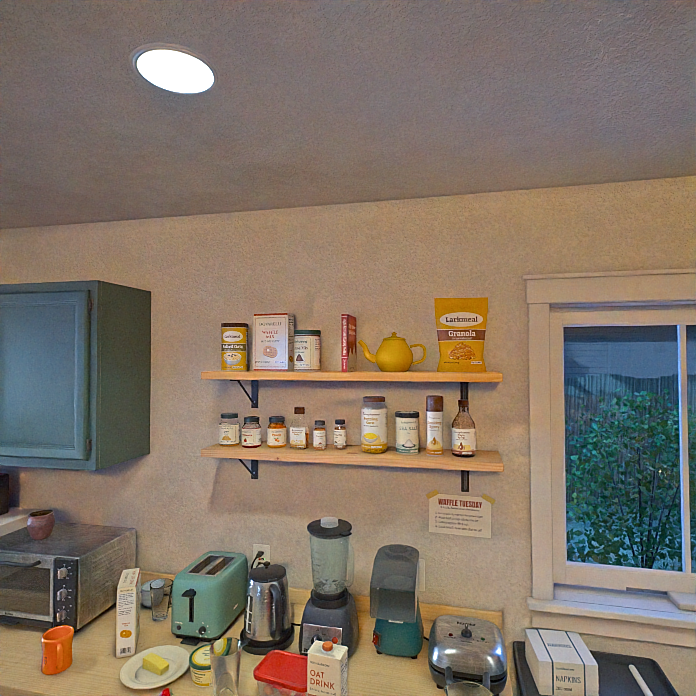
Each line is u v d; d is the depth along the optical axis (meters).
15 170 1.506
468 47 0.910
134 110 1.140
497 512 1.678
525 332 1.670
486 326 1.700
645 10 0.818
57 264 2.121
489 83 1.029
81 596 1.633
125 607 1.509
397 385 1.767
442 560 1.717
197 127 1.223
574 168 1.494
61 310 1.732
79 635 1.626
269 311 1.889
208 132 1.249
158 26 0.853
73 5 0.804
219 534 1.917
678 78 1.017
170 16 0.828
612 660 1.549
